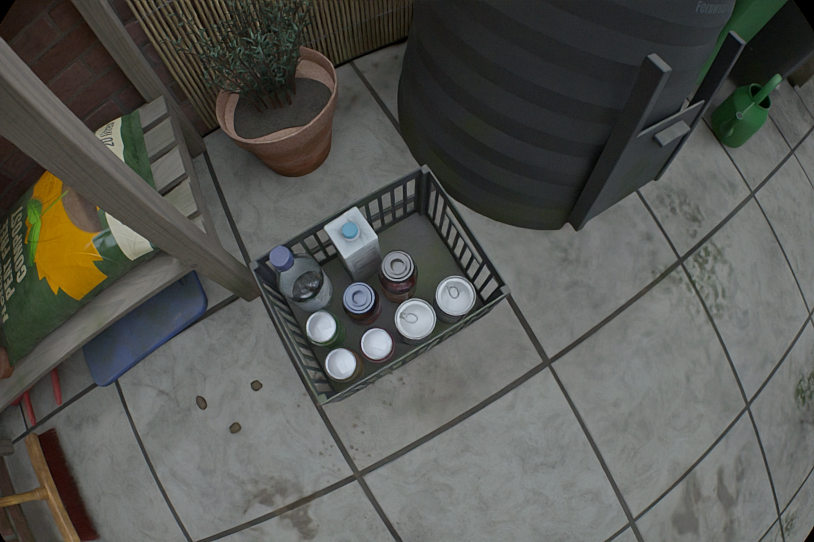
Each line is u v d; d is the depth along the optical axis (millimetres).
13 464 755
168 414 822
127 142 636
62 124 263
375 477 797
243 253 917
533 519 768
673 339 860
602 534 751
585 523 761
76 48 524
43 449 712
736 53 462
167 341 866
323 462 804
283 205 944
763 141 1021
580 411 825
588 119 583
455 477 796
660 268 904
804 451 756
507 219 906
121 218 415
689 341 858
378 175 961
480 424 823
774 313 870
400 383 847
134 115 677
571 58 486
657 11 368
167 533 748
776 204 957
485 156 760
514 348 863
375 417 829
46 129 245
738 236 927
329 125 844
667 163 790
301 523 769
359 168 965
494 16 494
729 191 963
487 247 916
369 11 912
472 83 631
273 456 806
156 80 697
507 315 880
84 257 538
